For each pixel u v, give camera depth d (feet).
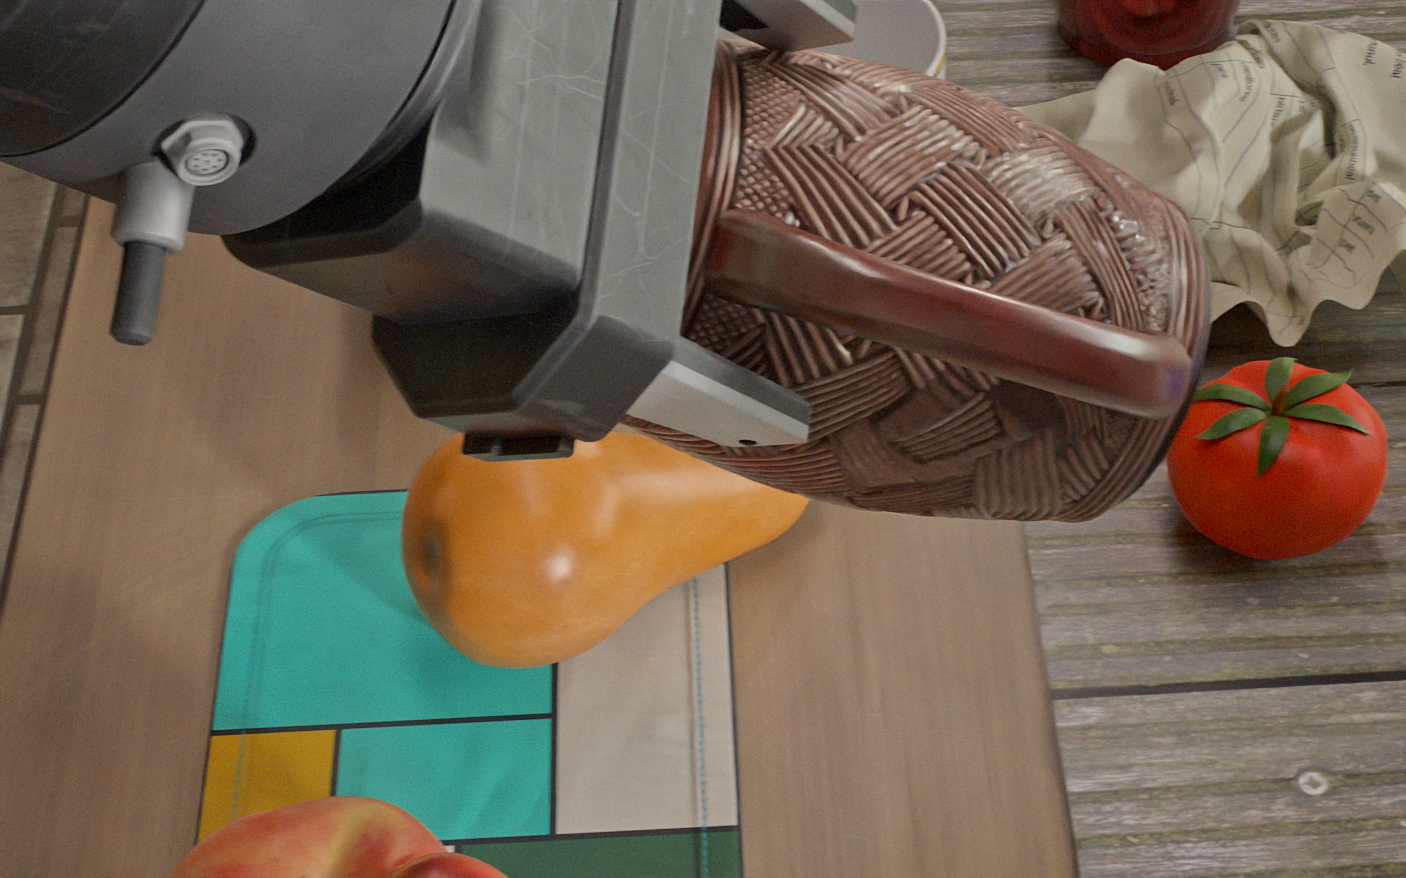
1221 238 2.759
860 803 2.322
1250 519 2.424
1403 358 2.690
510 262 1.513
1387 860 2.248
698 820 2.309
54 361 2.791
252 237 1.538
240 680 2.449
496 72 1.504
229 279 2.869
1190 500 2.460
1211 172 2.696
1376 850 2.256
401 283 1.537
